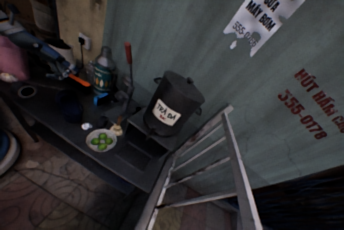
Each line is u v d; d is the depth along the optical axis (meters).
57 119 0.486
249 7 0.405
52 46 0.522
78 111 0.551
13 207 0.578
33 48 0.407
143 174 0.564
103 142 0.548
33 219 0.597
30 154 0.778
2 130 0.660
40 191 0.691
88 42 0.685
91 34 0.667
